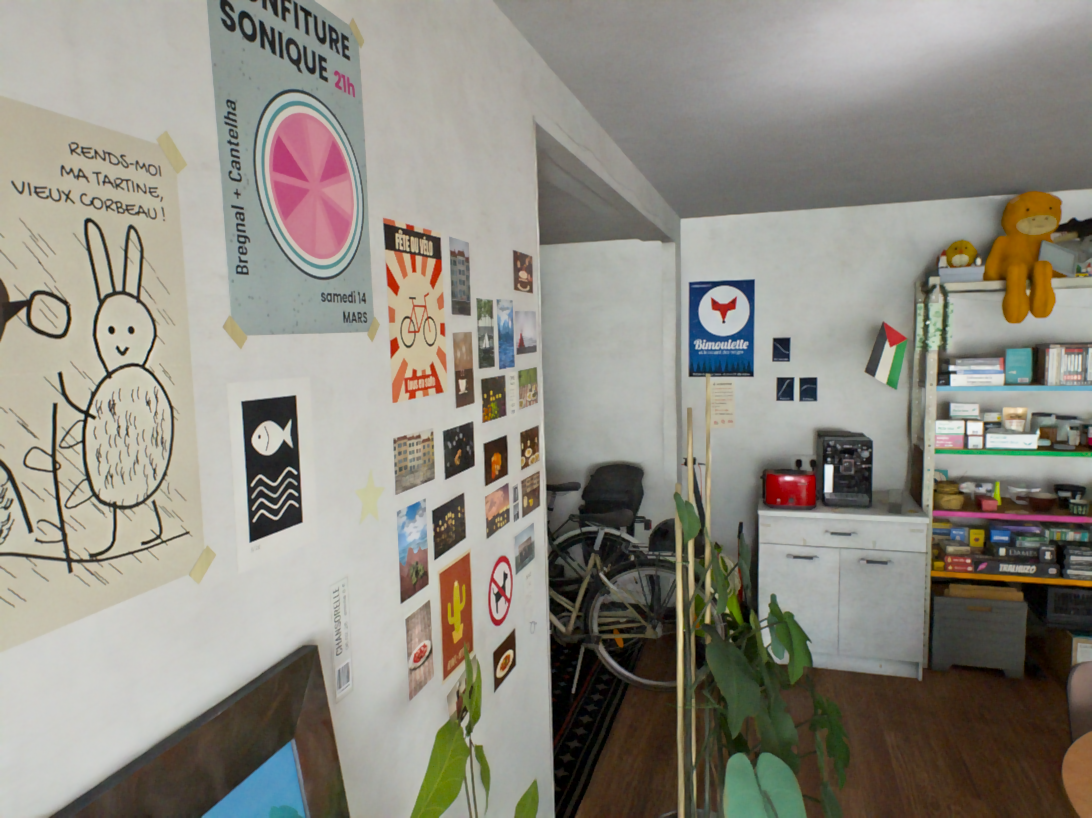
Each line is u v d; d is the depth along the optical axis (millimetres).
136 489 670
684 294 4577
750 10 1584
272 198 847
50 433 590
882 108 2330
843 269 4283
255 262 820
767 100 2215
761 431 4526
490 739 1522
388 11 1101
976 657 3744
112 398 645
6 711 558
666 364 4359
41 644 585
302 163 901
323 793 884
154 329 687
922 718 3356
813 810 2739
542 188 2758
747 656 2321
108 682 644
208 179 754
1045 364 3547
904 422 4275
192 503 735
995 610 3696
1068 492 3694
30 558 575
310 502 921
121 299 652
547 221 3572
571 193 2767
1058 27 1722
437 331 1266
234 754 762
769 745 1414
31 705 577
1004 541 3824
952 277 3616
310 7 915
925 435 3714
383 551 1098
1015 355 3682
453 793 975
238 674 801
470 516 1413
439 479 1281
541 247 4525
